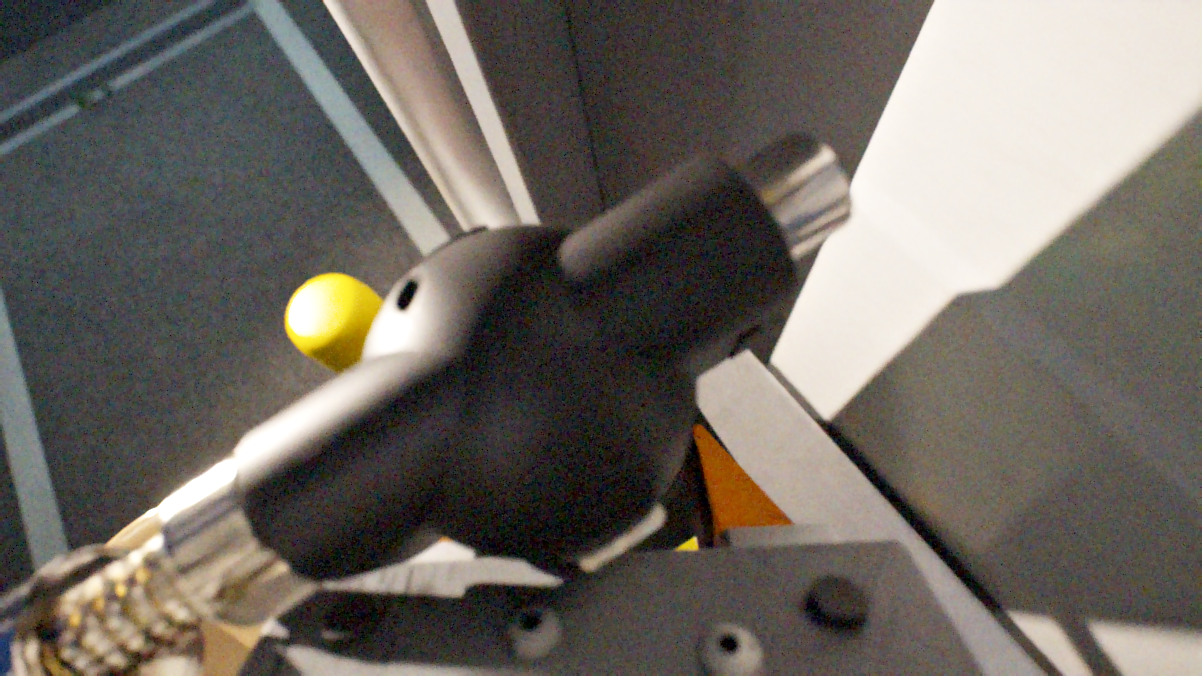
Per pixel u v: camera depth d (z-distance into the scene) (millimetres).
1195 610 417
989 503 566
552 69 170
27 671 54
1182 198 278
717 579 68
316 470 52
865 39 172
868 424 688
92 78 2512
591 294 55
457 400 52
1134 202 297
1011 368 427
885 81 203
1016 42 299
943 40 332
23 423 1882
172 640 59
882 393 614
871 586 66
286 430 55
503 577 72
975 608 212
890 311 513
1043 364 400
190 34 2538
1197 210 275
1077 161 309
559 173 208
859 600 62
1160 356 336
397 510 54
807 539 90
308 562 53
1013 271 388
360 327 721
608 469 55
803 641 60
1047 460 455
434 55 198
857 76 187
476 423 52
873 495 232
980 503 580
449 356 53
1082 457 421
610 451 55
